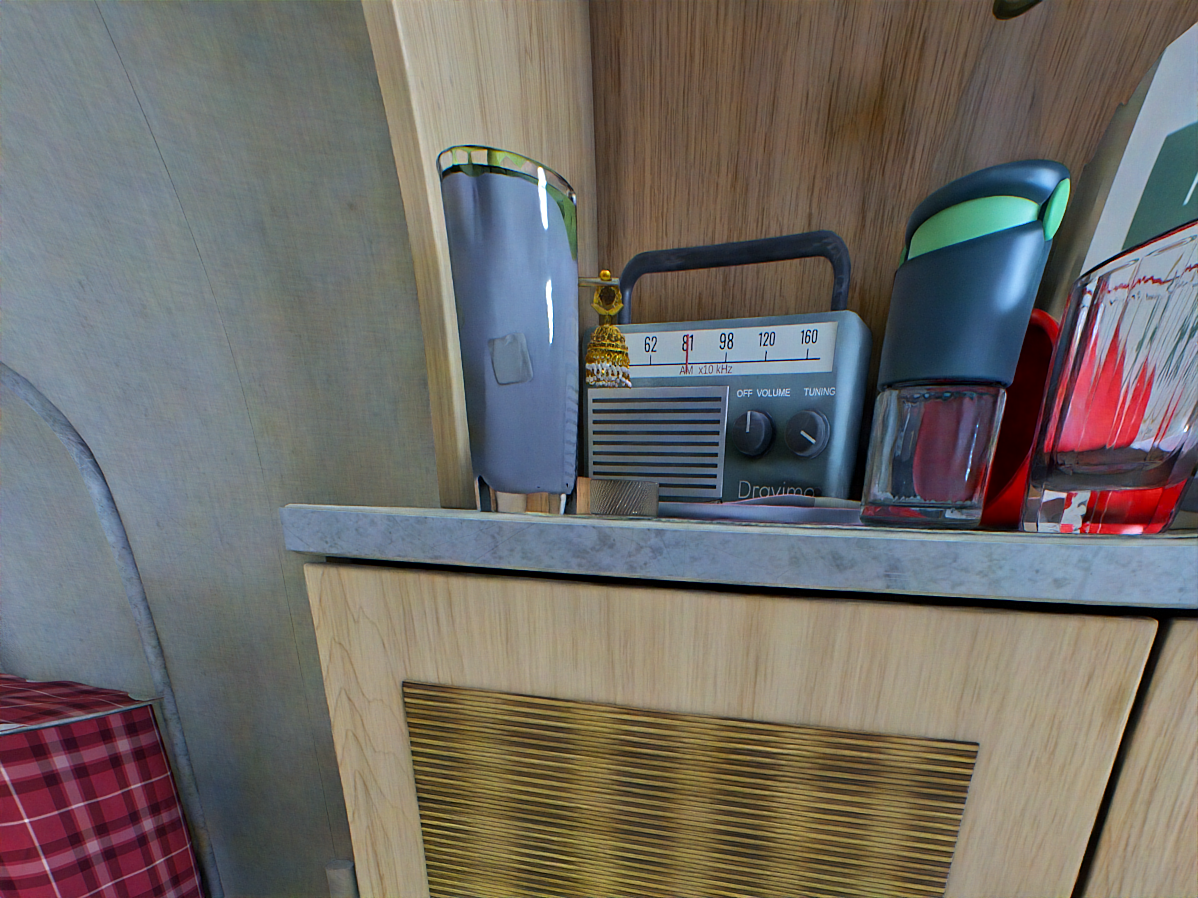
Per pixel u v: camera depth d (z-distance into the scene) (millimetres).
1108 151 504
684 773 423
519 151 564
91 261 848
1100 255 500
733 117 632
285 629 963
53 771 818
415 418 803
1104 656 342
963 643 357
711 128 637
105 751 867
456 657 439
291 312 800
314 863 1120
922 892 411
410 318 765
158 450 911
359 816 512
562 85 612
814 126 620
